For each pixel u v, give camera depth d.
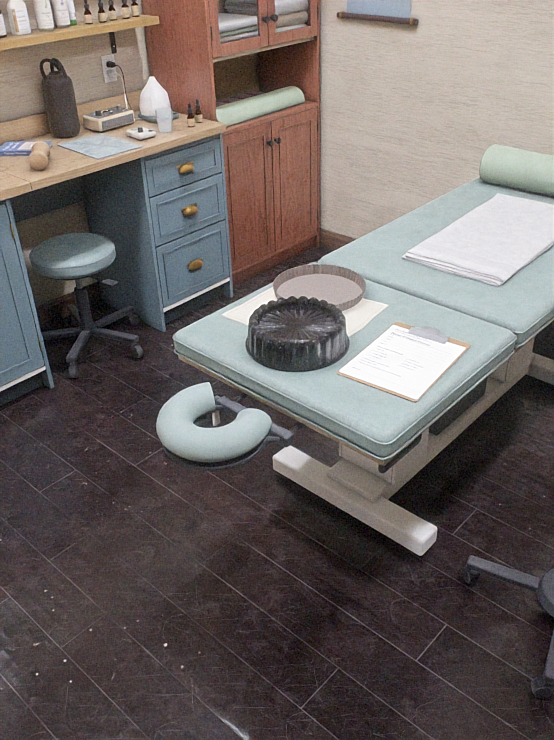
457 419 2.635
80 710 1.850
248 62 3.891
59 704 1.866
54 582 2.201
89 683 1.913
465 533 2.322
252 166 3.590
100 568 2.242
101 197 3.325
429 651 1.966
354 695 1.864
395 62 3.417
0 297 2.746
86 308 3.231
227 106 3.454
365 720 1.807
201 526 2.380
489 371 1.949
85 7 3.007
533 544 2.275
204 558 2.264
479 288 2.188
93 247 3.072
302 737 1.775
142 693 1.885
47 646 2.012
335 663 1.943
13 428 2.852
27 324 2.876
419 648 1.975
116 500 2.494
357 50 3.529
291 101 3.698
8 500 2.509
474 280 2.234
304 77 3.773
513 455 2.634
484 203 2.715
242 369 1.870
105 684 1.910
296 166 3.836
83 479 2.589
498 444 2.689
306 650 1.979
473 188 2.919
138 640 2.020
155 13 3.266
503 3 2.968
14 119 3.056
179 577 2.204
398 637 2.005
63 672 1.943
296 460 2.504
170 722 1.817
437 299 2.153
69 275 2.970
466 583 2.155
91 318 3.275
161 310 3.394
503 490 2.483
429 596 2.119
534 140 3.120
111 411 2.929
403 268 2.319
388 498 2.389
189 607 2.110
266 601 2.120
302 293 2.188
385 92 3.522
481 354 1.882
